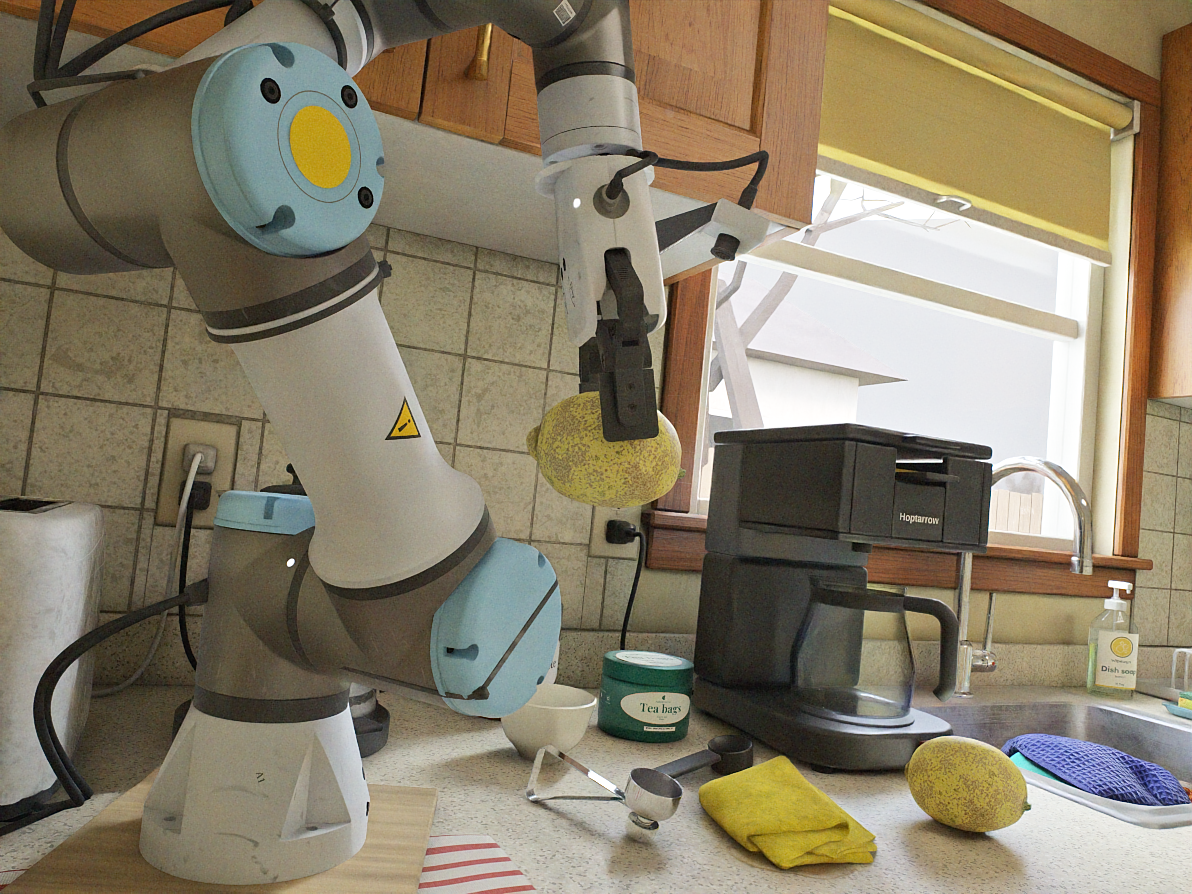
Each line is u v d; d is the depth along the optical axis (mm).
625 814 628
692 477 1114
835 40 1282
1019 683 1355
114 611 844
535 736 713
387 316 963
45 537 514
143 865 440
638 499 499
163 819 450
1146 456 1526
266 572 451
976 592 1346
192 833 433
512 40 698
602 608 1068
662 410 1102
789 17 818
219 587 466
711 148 778
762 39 808
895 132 1323
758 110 803
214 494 884
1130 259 1520
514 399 1024
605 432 472
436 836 548
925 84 1356
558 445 490
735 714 890
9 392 809
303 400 340
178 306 873
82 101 324
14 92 691
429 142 717
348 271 327
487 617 393
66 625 532
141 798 527
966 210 1371
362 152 316
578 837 576
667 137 758
